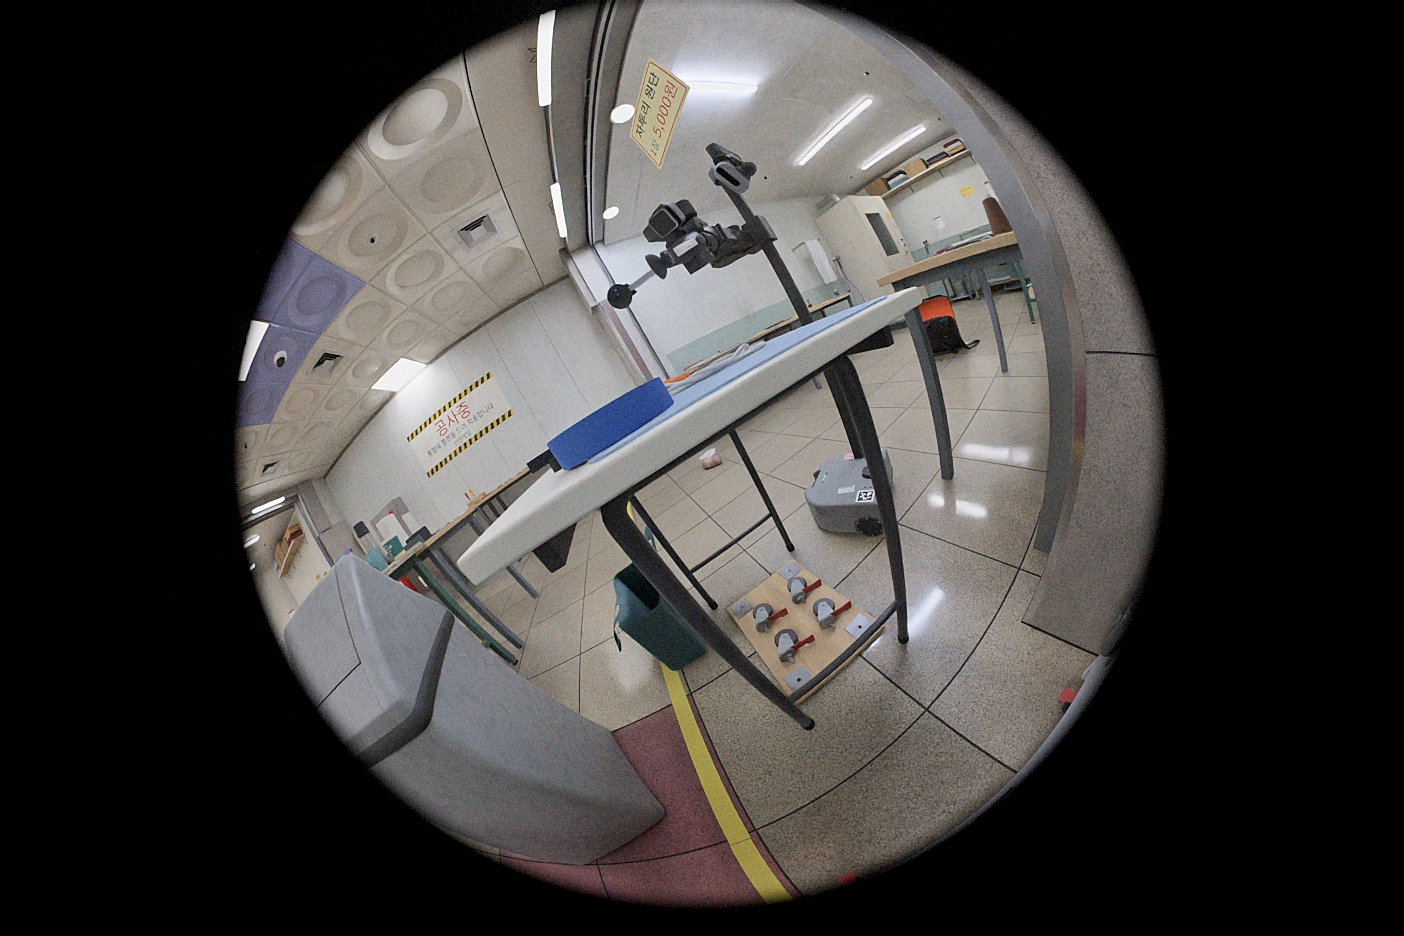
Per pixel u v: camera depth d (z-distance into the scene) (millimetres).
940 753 199
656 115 186
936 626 452
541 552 182
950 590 501
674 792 350
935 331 1616
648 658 817
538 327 2803
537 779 198
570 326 2924
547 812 167
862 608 627
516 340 2738
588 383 3084
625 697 686
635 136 235
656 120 193
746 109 1125
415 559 824
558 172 1190
